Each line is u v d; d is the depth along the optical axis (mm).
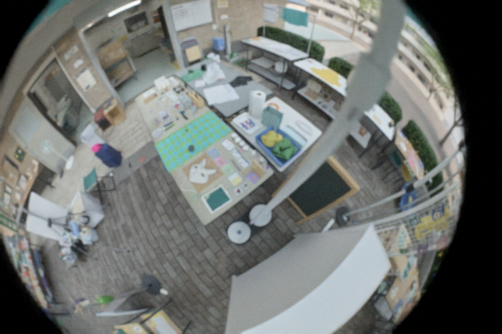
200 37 2564
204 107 1363
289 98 2388
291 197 1340
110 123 2392
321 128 2031
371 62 58
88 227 1401
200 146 1145
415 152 919
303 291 377
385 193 1388
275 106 1316
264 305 428
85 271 1077
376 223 596
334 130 140
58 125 1720
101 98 2158
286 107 1306
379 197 1386
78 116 2796
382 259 312
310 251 717
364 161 1697
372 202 1380
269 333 263
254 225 1468
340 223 1328
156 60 3846
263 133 1119
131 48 4217
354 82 86
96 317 610
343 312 235
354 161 1714
